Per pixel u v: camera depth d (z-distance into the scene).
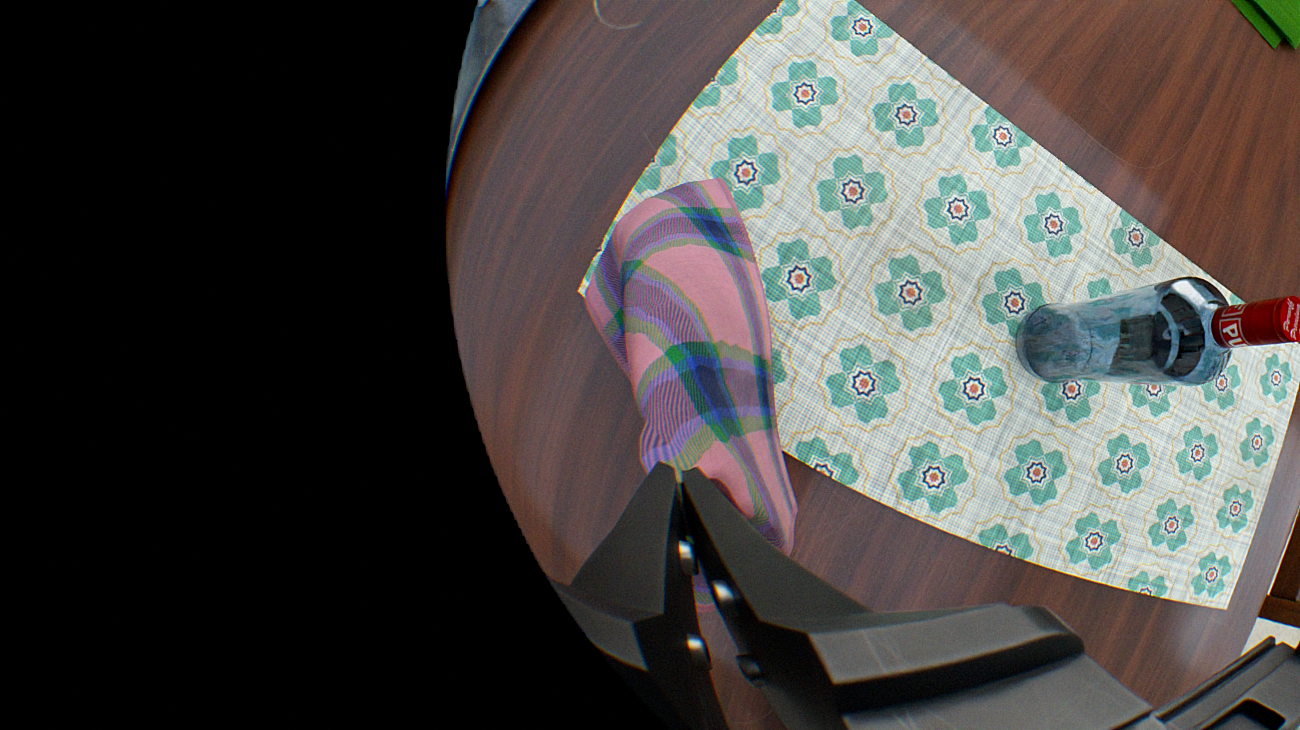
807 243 0.222
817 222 0.227
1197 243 0.371
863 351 0.228
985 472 0.248
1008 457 0.258
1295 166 0.459
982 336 0.266
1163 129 0.375
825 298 0.222
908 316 0.245
